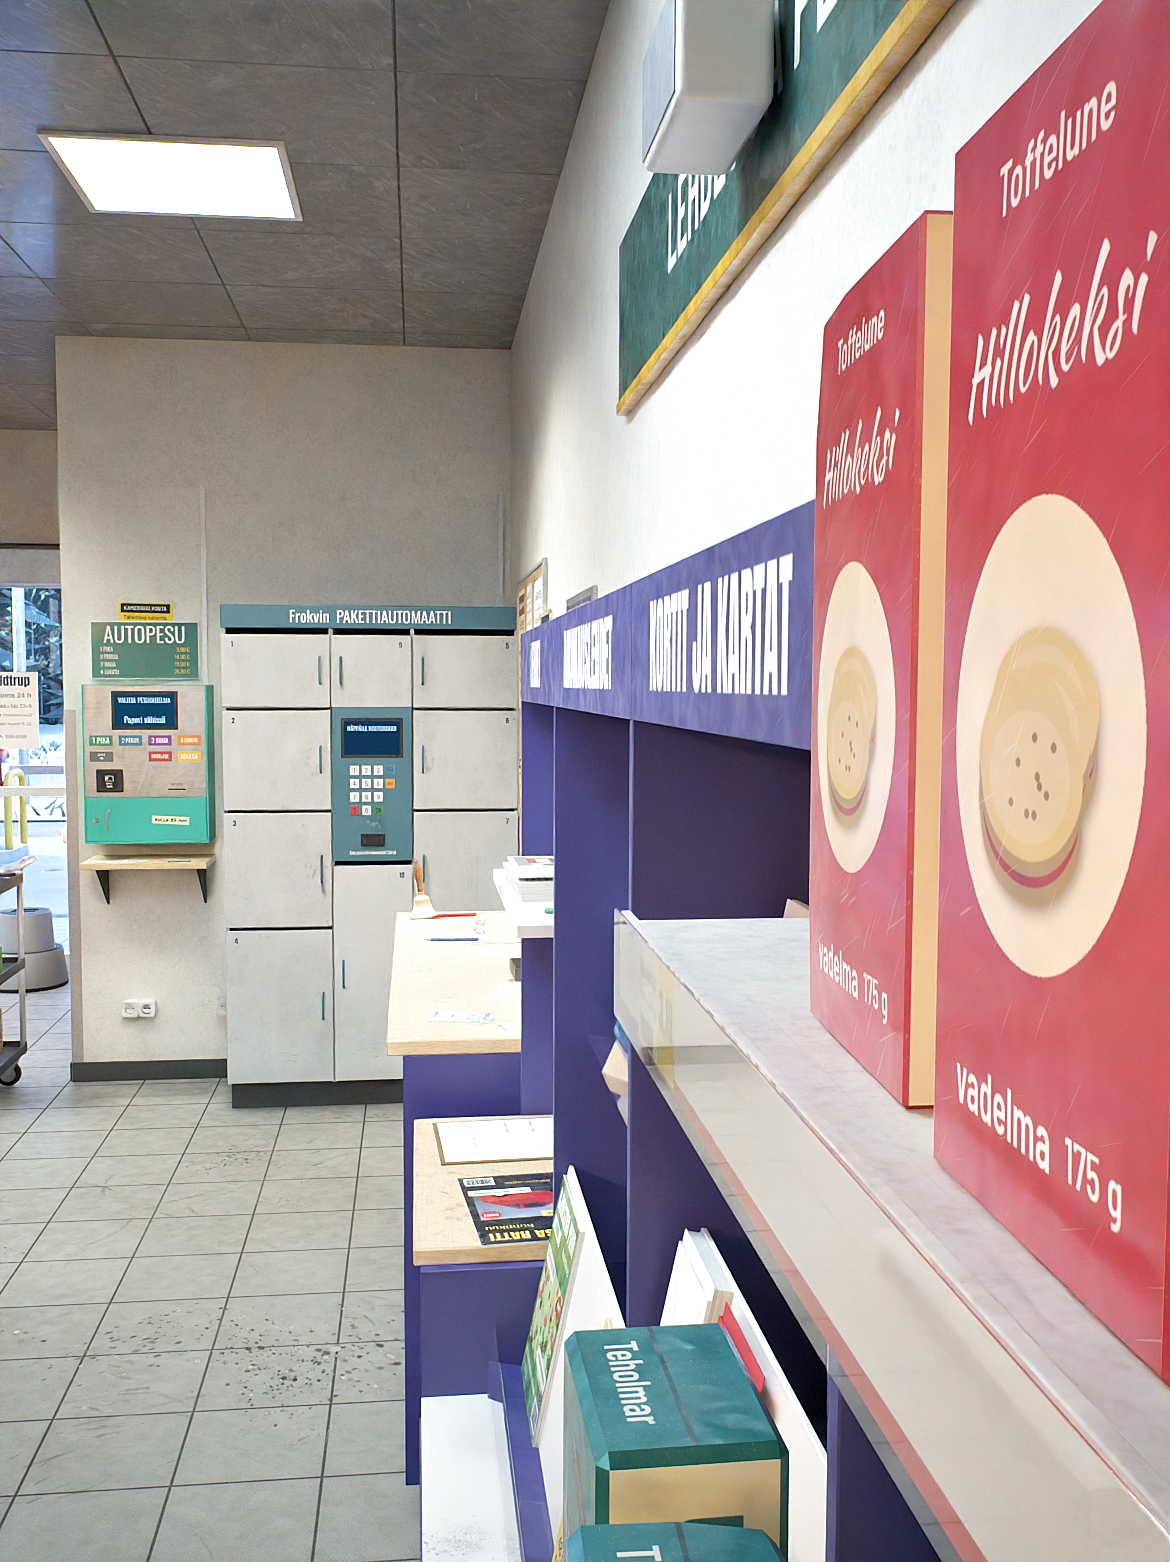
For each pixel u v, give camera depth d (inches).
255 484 226.08
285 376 225.41
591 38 118.44
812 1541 35.14
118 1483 114.66
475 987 123.88
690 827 50.07
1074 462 8.35
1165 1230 7.42
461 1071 106.20
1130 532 7.71
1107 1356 7.82
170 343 223.00
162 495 224.54
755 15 55.98
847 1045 14.13
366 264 182.75
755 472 65.11
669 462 87.06
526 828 102.34
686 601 39.57
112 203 158.62
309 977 213.22
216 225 167.34
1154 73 7.46
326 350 225.85
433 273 186.67
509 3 112.39
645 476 96.14
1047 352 8.75
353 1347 138.24
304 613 209.29
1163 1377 7.47
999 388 9.53
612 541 112.38
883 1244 9.65
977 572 9.94
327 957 213.30
